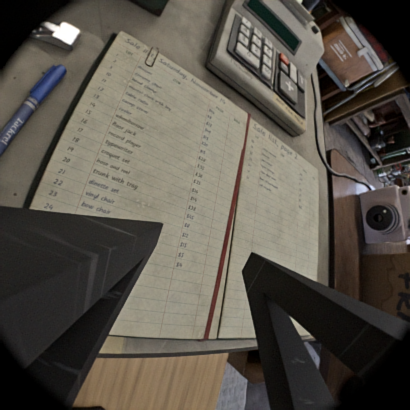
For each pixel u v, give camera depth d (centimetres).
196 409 33.3
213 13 31.7
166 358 32.5
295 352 5.3
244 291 23.4
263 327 6.1
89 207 16.0
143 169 19.0
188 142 22.3
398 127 268.1
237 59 27.4
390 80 165.2
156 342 18.3
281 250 28.1
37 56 16.4
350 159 251.1
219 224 22.7
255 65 28.0
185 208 20.7
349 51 142.7
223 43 26.4
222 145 25.0
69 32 17.3
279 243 28.1
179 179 20.9
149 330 16.8
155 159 19.9
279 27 32.2
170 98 22.0
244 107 31.0
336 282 37.6
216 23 31.6
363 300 43.5
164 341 18.8
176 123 21.9
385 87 169.6
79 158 16.2
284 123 34.1
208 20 30.6
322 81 230.1
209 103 25.1
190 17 28.4
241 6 29.3
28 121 15.6
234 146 26.1
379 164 280.8
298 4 30.7
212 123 24.7
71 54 18.3
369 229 47.5
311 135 41.6
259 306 6.7
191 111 23.3
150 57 21.5
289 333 5.7
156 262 18.2
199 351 20.4
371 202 48.5
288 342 5.5
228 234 23.1
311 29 35.4
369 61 144.2
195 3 29.8
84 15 19.5
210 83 28.0
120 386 27.9
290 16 31.8
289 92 31.6
